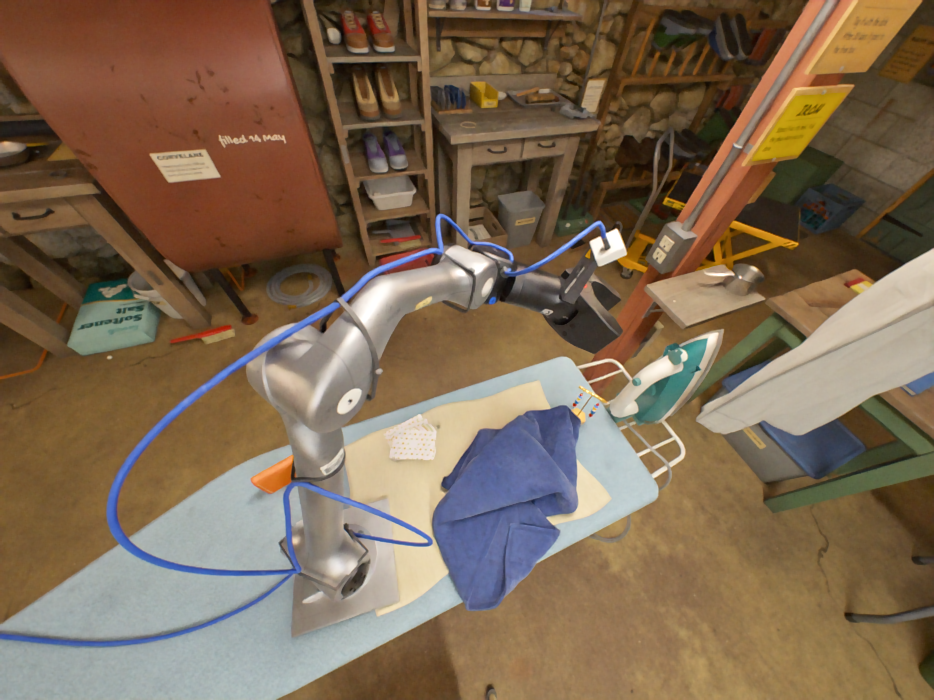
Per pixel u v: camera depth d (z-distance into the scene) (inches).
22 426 58.65
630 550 53.95
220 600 20.29
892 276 15.87
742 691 44.73
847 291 51.55
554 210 92.73
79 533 49.87
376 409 65.63
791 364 18.55
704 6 86.36
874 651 48.38
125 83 39.95
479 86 78.06
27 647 18.47
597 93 91.86
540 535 22.96
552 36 76.87
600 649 46.26
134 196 47.98
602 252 16.31
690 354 24.16
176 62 40.65
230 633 19.43
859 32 20.69
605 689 43.86
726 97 105.63
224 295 80.82
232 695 17.95
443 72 76.01
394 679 42.96
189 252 56.85
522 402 30.14
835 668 46.90
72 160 50.62
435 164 86.49
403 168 74.93
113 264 79.89
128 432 59.39
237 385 66.55
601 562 52.63
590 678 44.40
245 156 49.46
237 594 20.52
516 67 80.88
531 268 14.18
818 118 25.40
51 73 37.51
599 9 79.74
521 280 18.57
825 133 120.09
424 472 25.77
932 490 64.01
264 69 43.87
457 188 76.15
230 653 18.92
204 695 17.87
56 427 58.98
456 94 73.12
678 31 78.62
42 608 19.48
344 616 19.93
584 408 30.27
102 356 68.24
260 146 49.25
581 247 101.95
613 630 47.62
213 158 48.18
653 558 53.50
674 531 56.17
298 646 19.31
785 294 49.95
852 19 19.75
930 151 100.35
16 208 48.06
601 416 29.90
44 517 50.76
